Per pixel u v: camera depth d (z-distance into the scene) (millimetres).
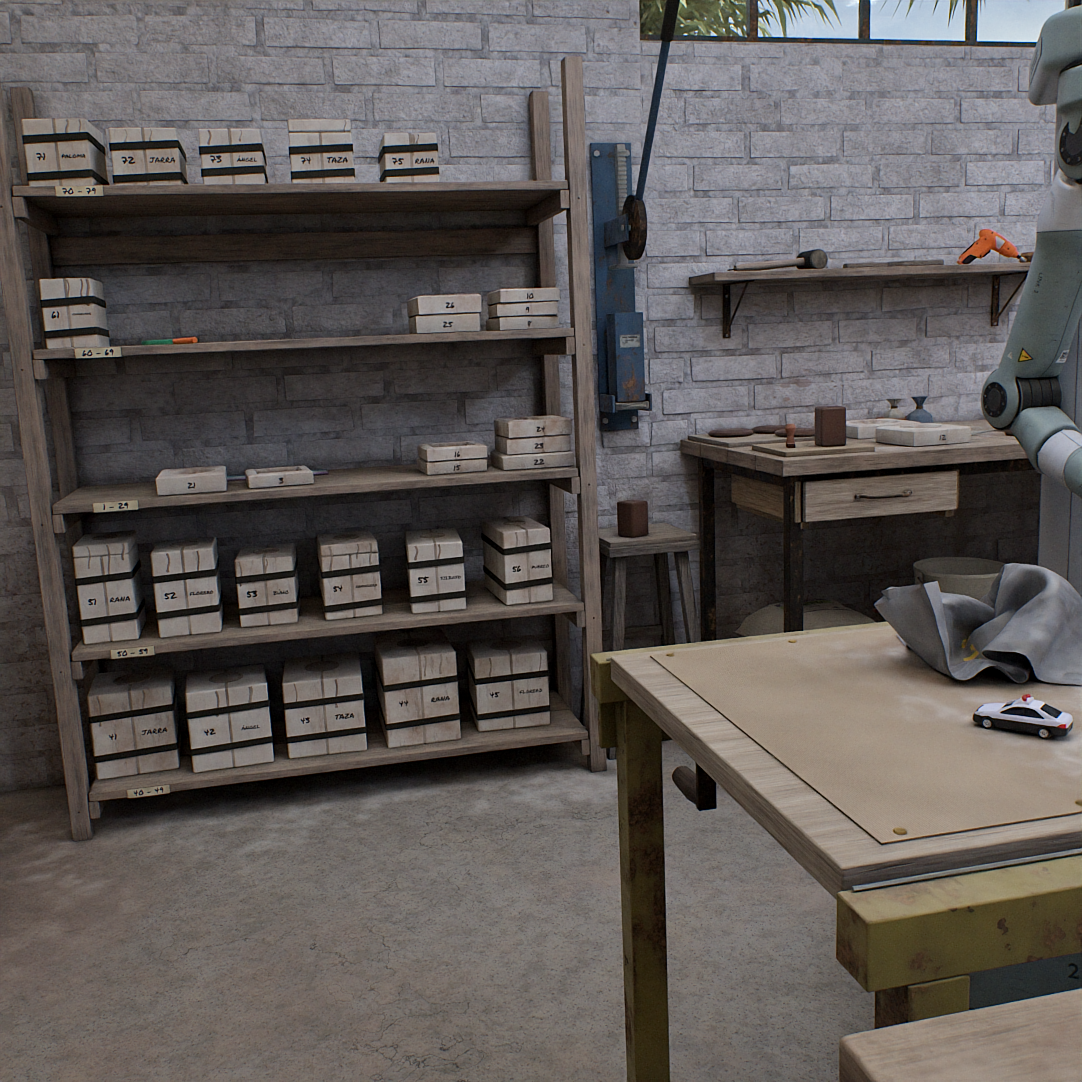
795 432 3044
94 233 2851
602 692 1220
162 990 2038
